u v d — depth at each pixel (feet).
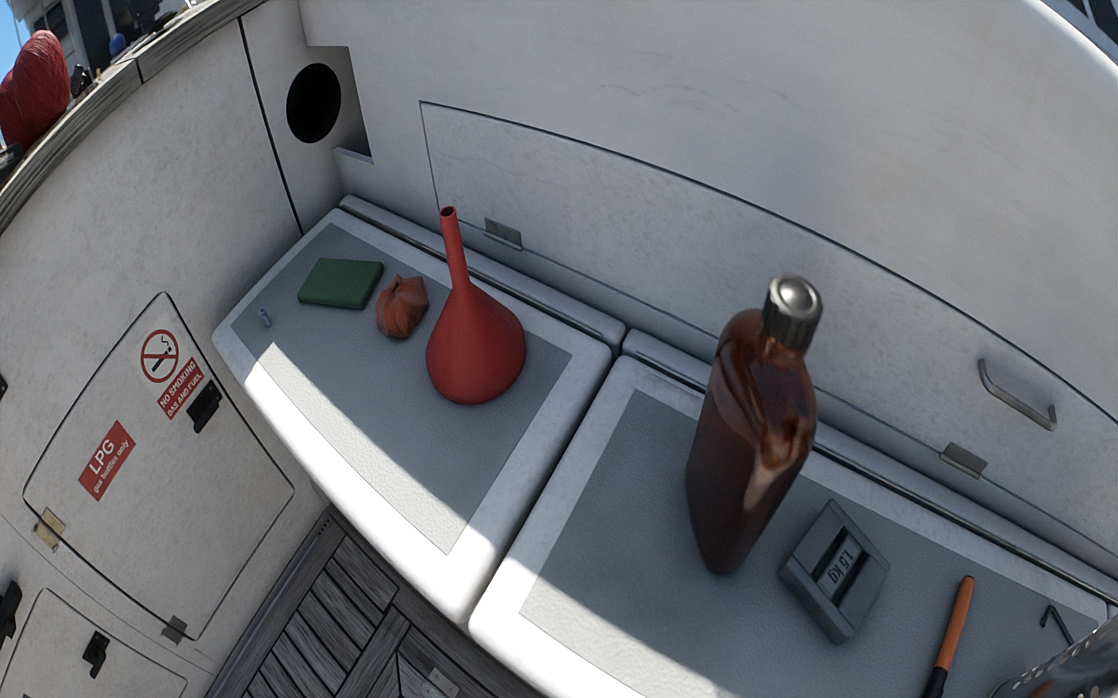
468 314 1.378
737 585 1.120
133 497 1.376
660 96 1.141
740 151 1.110
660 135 1.209
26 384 0.746
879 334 1.152
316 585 2.494
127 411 1.313
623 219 1.440
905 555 1.120
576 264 1.668
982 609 0.969
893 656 0.950
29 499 0.753
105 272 1.097
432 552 1.169
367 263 1.812
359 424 1.398
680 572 1.149
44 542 0.822
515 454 1.359
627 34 1.082
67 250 0.887
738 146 1.106
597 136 1.316
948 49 0.675
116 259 1.140
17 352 0.689
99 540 1.163
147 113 1.107
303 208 2.091
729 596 1.104
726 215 1.237
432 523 1.216
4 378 0.624
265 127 1.712
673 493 1.286
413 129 1.715
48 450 0.875
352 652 2.275
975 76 0.663
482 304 1.410
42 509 0.827
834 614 0.975
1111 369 0.681
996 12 0.559
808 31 0.845
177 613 1.670
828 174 1.009
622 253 1.523
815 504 1.246
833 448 1.363
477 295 1.399
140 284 1.288
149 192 1.228
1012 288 0.830
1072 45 0.465
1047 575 0.972
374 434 1.378
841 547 1.093
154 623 1.498
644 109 1.187
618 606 1.098
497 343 1.441
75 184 0.861
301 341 1.607
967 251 0.874
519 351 1.514
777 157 1.063
